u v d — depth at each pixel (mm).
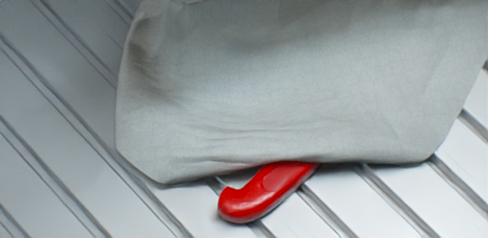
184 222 1068
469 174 1084
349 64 1128
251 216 1051
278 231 1063
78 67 1136
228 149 1056
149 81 1112
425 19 1126
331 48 1131
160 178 1070
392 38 1130
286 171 1064
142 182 1085
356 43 1131
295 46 1130
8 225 1082
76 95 1123
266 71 1129
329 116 1087
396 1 1105
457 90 1119
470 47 1134
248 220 1056
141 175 1088
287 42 1128
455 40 1133
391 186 1080
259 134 1064
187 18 1120
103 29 1154
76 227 1067
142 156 1076
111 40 1148
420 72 1124
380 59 1129
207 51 1133
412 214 1072
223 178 1085
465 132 1102
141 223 1068
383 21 1124
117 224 1068
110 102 1120
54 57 1141
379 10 1113
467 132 1102
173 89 1119
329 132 1064
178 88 1121
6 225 1082
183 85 1124
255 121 1093
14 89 1127
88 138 1118
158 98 1099
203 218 1069
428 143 1084
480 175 1083
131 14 1163
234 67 1132
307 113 1091
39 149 1100
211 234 1062
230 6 1070
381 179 1083
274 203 1057
